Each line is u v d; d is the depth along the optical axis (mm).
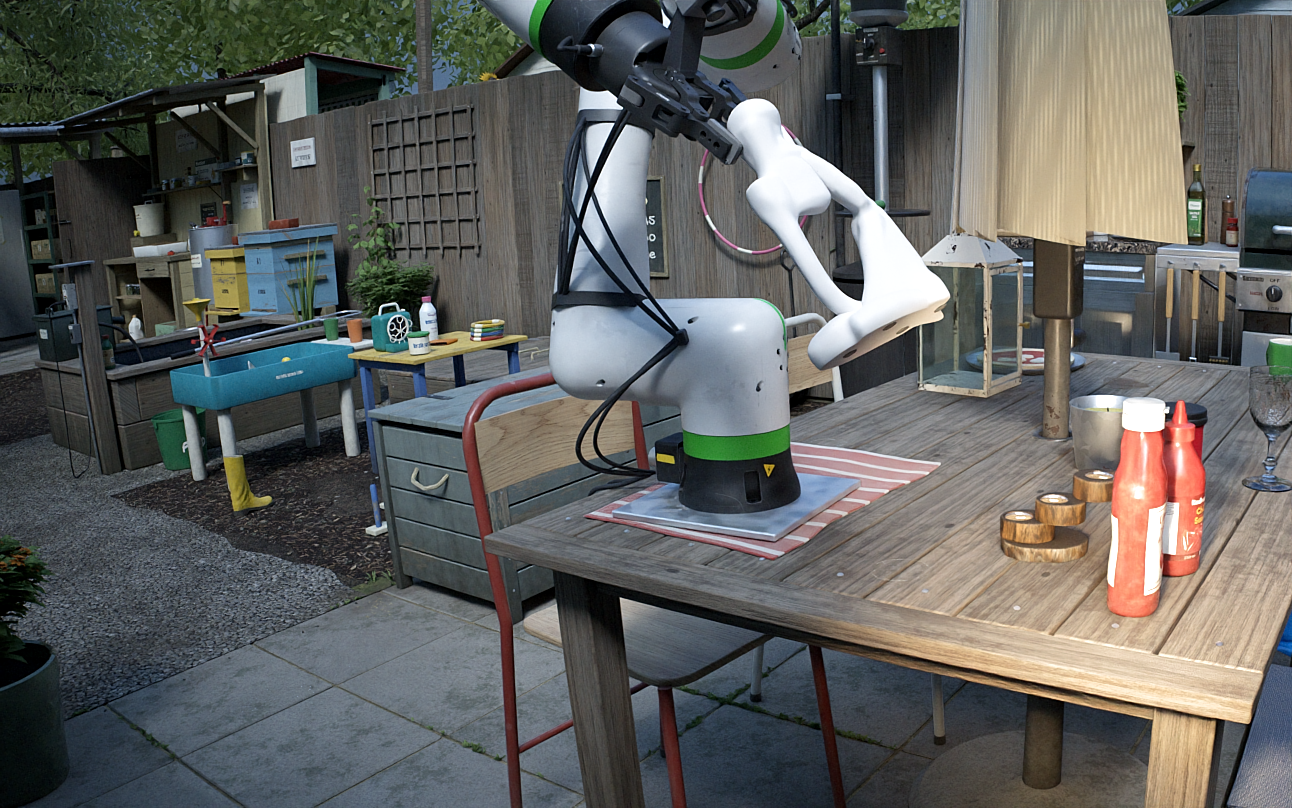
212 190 7775
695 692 2379
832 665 2512
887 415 1818
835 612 1017
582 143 1267
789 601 1044
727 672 2479
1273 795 1080
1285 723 1229
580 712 1335
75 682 2281
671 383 1256
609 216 1287
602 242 1279
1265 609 994
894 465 1508
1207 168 4133
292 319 5679
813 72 4895
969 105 1488
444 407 2836
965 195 1528
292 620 2725
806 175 809
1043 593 1052
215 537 3396
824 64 4858
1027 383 2068
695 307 1260
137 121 7969
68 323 4603
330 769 1995
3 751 1698
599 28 835
